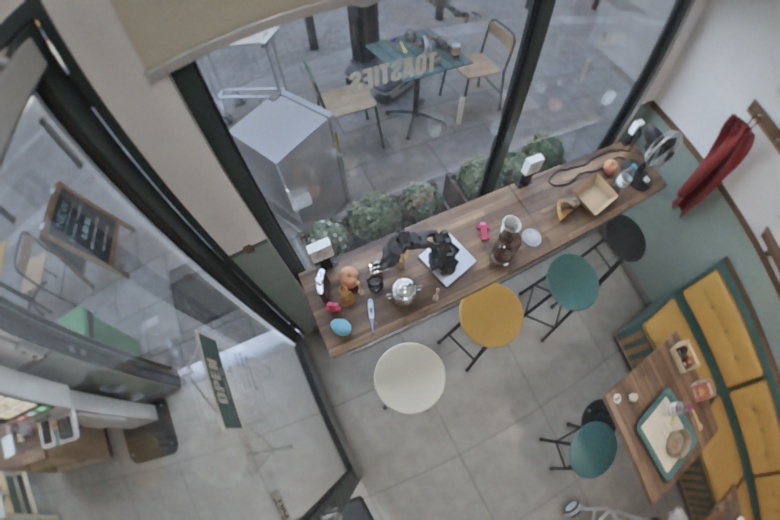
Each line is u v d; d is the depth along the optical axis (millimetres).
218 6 446
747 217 1162
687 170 1485
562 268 1660
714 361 1546
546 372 2070
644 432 1213
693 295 1601
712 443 1346
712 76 1052
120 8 342
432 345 2172
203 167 782
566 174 1548
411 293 1229
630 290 2279
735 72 905
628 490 1669
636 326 1820
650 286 2115
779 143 811
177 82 574
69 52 356
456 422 1967
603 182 1489
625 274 2335
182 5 408
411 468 1856
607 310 2224
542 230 1420
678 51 1150
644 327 1723
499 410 1986
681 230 1684
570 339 2152
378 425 1972
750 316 1241
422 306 1295
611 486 1701
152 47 440
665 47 1123
